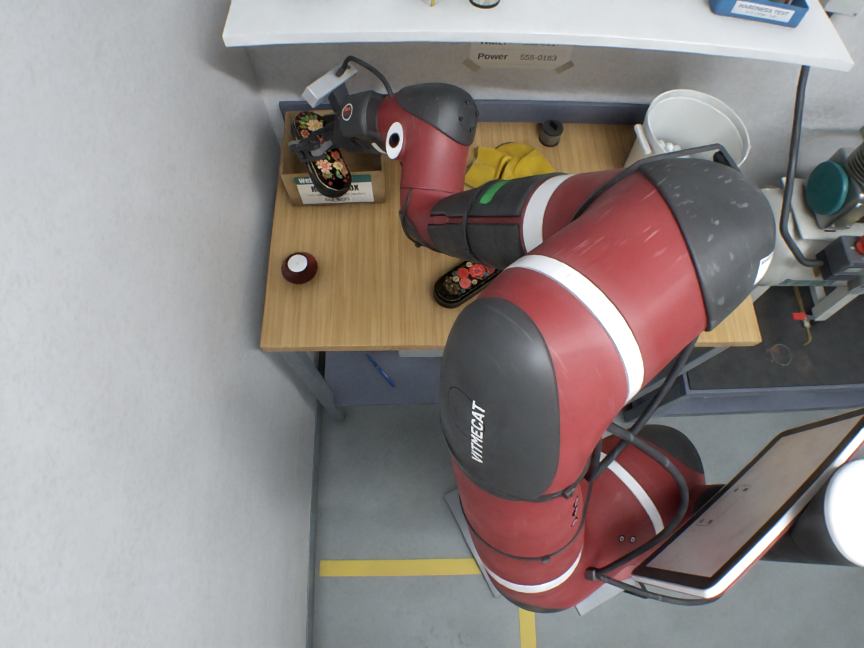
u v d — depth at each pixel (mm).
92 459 498
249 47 982
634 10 705
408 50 1005
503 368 246
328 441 1785
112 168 537
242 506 964
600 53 1009
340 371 1598
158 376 648
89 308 500
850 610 1580
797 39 701
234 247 942
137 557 574
